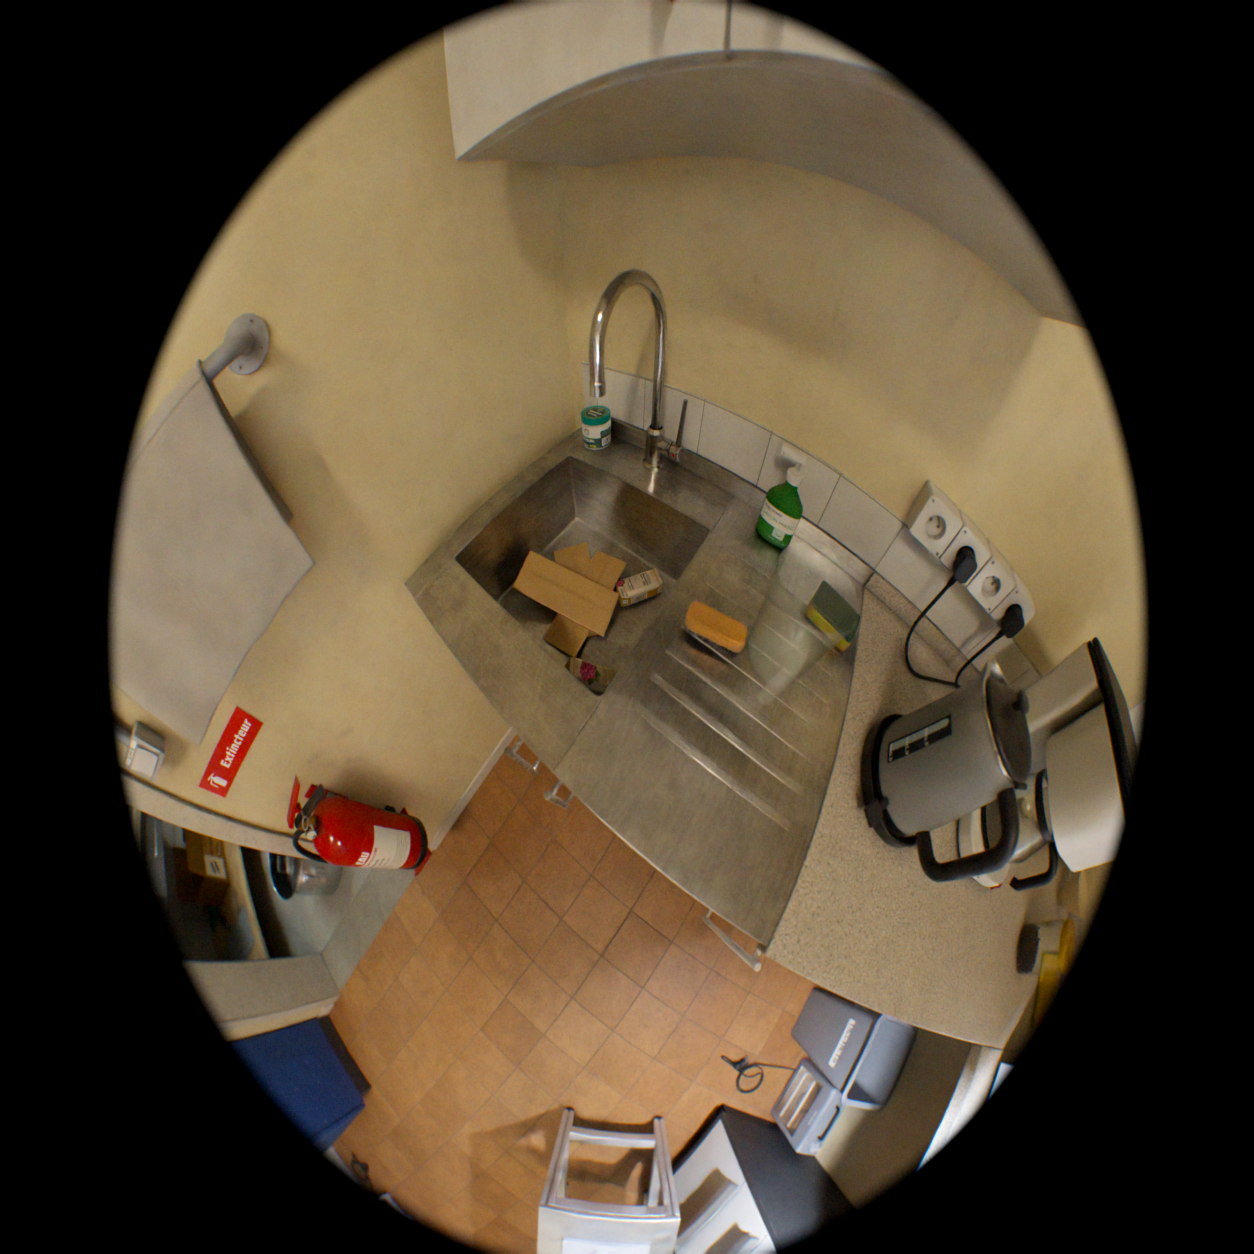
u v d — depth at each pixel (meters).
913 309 0.195
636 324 0.494
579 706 0.398
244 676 0.245
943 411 0.242
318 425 0.259
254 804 0.276
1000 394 0.154
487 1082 0.542
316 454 0.275
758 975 0.800
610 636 0.646
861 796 0.331
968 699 0.197
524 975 0.804
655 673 0.420
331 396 0.257
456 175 0.198
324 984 0.516
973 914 0.198
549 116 0.113
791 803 0.336
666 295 0.420
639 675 0.420
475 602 0.474
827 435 0.412
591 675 0.536
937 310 0.169
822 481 0.464
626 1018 0.743
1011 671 0.300
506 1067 0.594
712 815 0.335
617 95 0.091
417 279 0.272
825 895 0.276
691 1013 0.747
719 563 0.517
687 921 0.928
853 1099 0.258
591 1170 0.360
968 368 0.178
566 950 0.868
